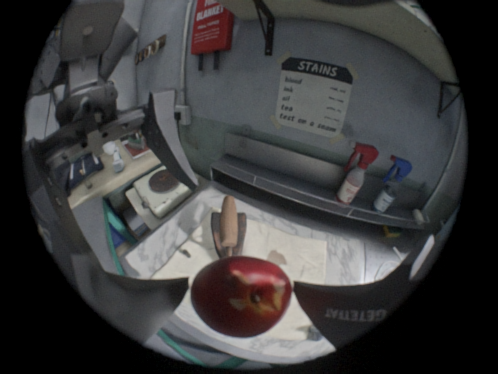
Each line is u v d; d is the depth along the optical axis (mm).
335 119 314
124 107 779
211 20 322
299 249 252
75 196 229
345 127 307
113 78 601
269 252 250
